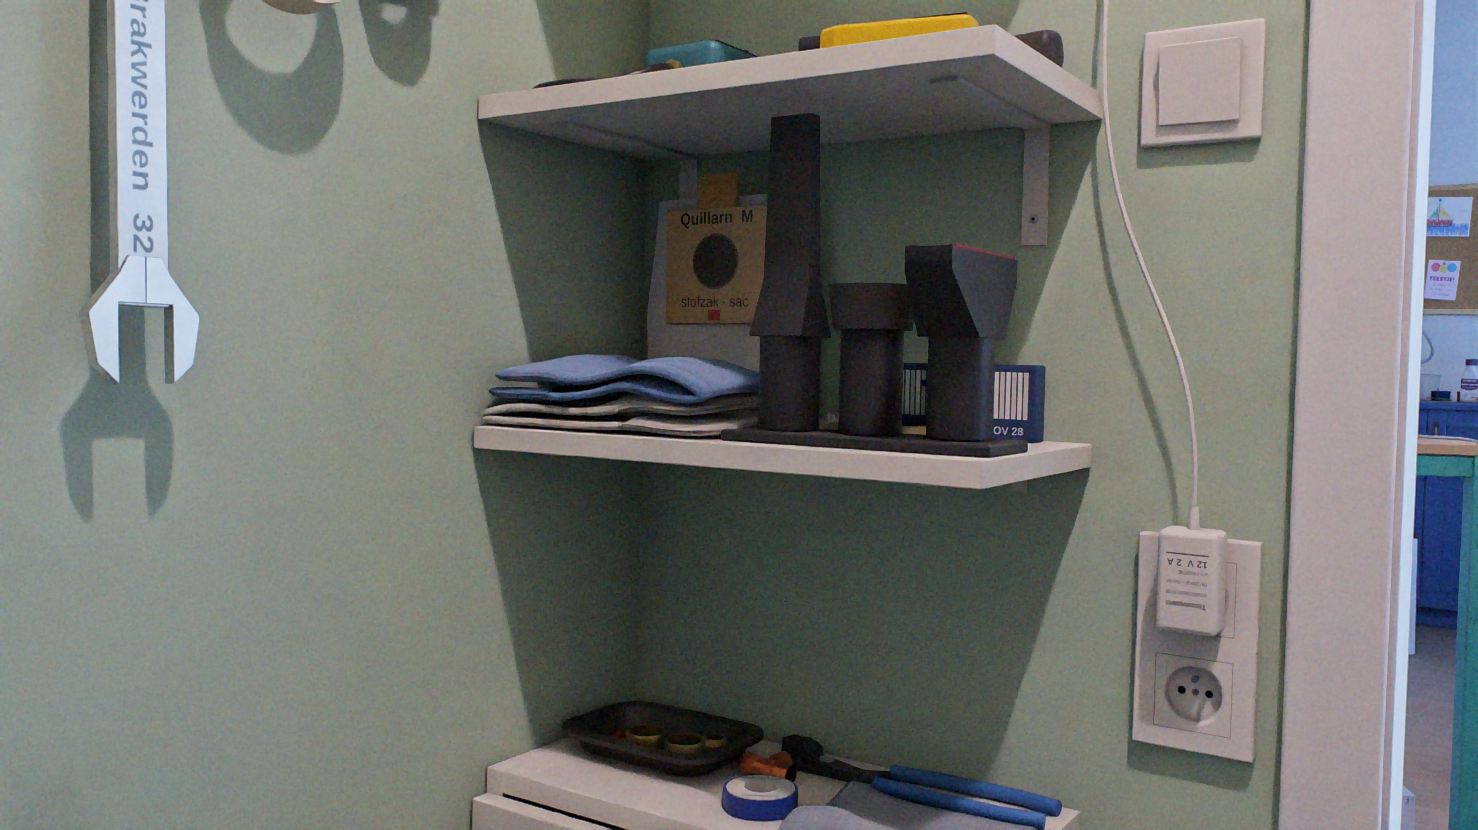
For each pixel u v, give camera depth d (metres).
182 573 0.759
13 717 0.677
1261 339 0.844
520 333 1.004
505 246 0.986
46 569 0.689
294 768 0.834
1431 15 0.837
